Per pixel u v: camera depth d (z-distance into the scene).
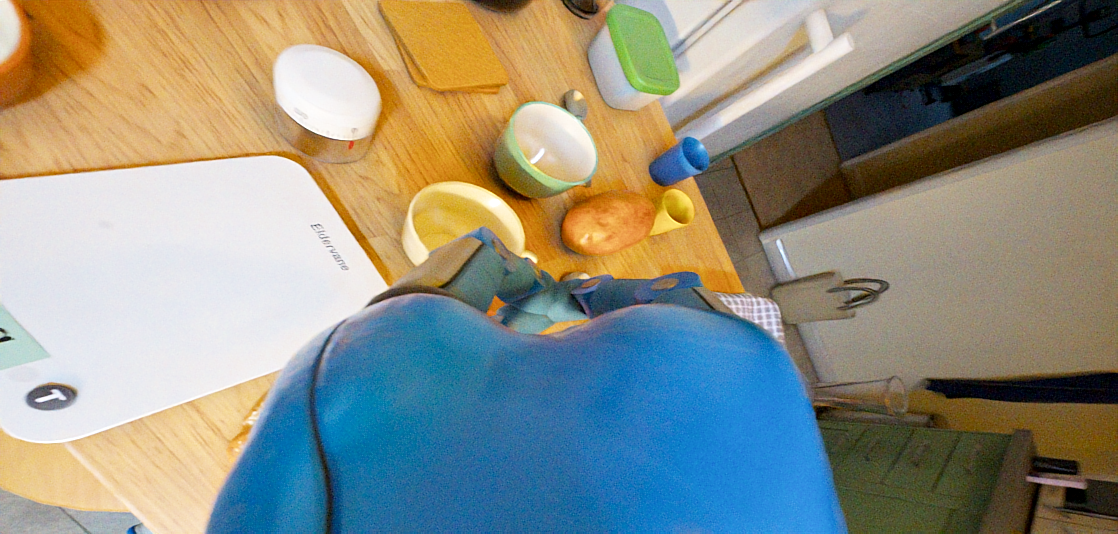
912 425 2.104
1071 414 1.826
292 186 0.258
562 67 0.412
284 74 0.224
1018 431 1.469
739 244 2.222
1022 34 4.518
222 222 0.237
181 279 0.225
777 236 2.273
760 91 0.450
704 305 0.086
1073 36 4.309
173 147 0.243
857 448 1.735
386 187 0.308
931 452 1.558
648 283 0.111
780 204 2.499
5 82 0.185
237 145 0.260
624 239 0.360
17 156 0.209
